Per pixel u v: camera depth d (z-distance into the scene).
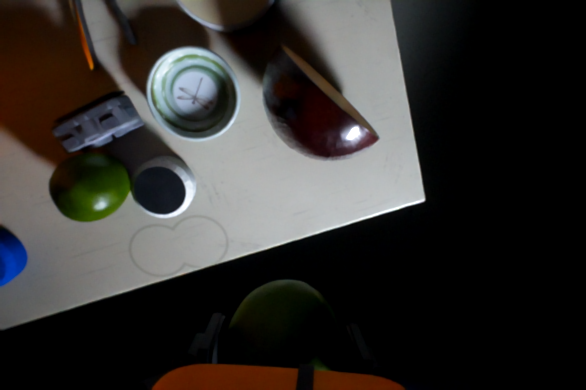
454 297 1.619
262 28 0.370
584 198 1.517
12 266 0.400
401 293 1.583
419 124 1.344
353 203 0.444
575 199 1.514
